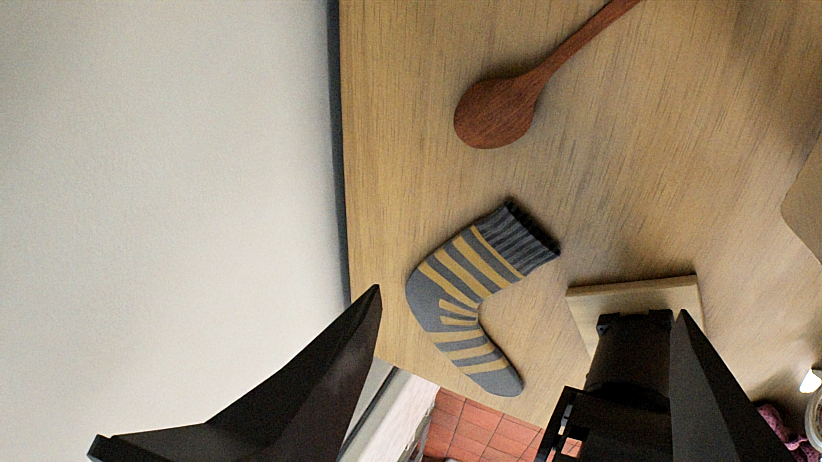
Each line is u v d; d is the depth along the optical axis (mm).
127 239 222
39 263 172
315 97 337
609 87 235
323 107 351
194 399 318
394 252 398
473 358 421
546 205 301
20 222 157
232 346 346
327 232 428
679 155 236
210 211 278
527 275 334
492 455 2642
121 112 193
